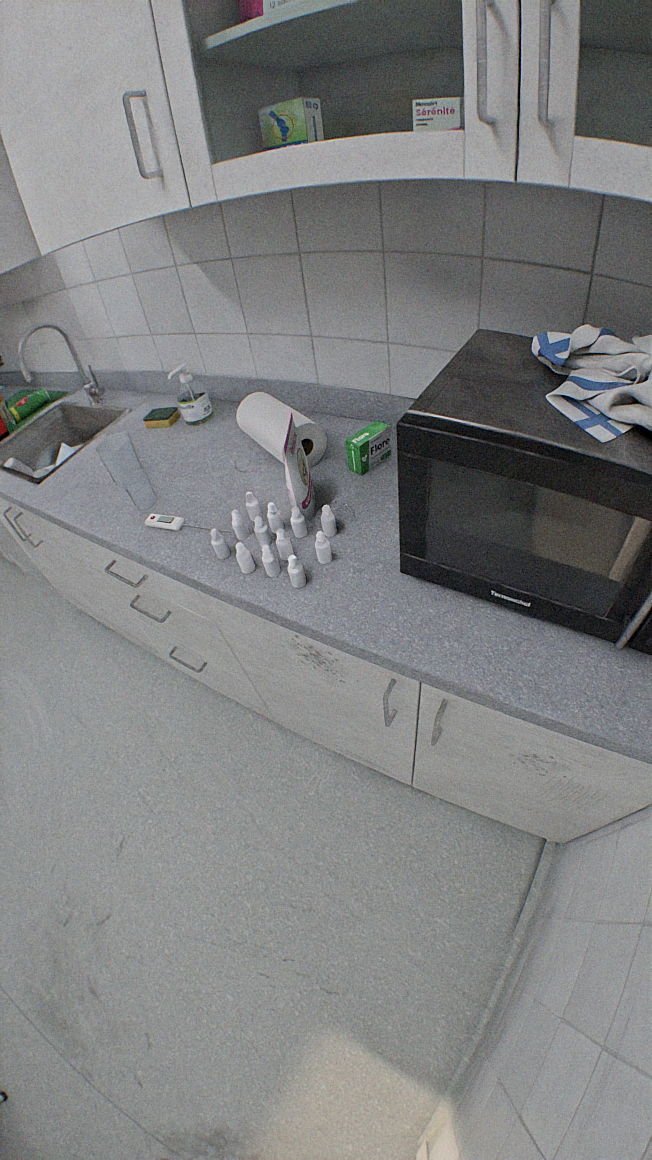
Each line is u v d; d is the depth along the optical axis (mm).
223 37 302
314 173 405
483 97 259
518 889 1097
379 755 1118
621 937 529
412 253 708
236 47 331
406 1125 676
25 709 1573
